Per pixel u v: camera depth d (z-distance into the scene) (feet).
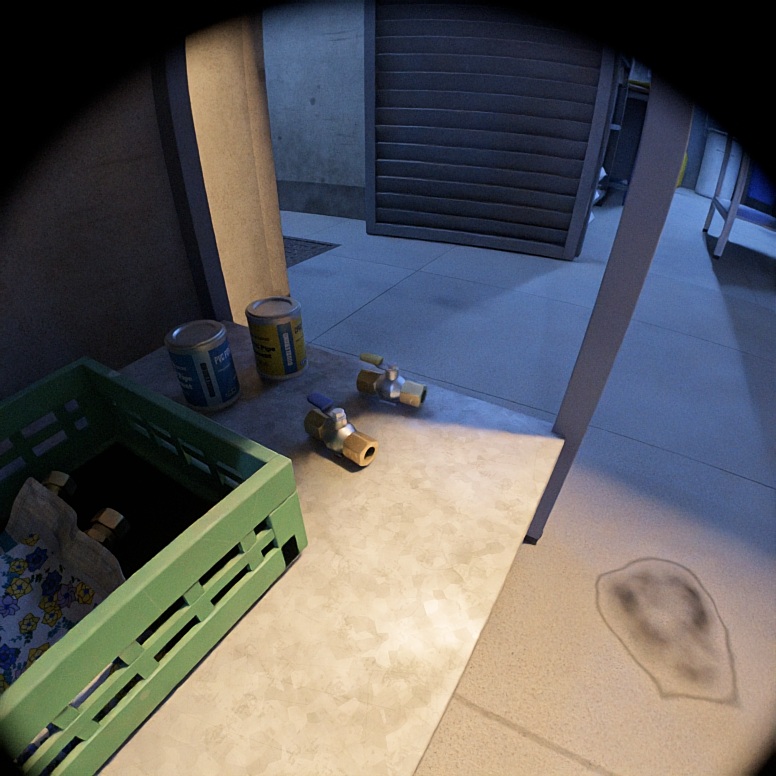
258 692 0.887
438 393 1.745
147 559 1.083
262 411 1.635
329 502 1.295
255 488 0.845
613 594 1.789
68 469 1.320
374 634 0.993
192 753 0.788
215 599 1.007
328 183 6.425
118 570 0.915
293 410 1.643
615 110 8.678
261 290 2.643
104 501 1.228
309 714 0.858
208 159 1.949
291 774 0.772
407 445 1.499
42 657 0.572
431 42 4.078
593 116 4.070
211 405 1.620
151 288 1.985
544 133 4.430
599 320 1.241
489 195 5.082
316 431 1.443
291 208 7.055
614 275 1.141
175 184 1.754
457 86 4.368
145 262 1.902
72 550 0.970
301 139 6.152
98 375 1.179
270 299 1.738
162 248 1.949
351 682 0.910
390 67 4.424
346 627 1.004
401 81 4.488
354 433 1.373
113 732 0.722
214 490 1.242
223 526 0.799
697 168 12.797
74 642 0.595
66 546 0.979
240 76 1.862
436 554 1.162
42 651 0.866
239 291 2.490
